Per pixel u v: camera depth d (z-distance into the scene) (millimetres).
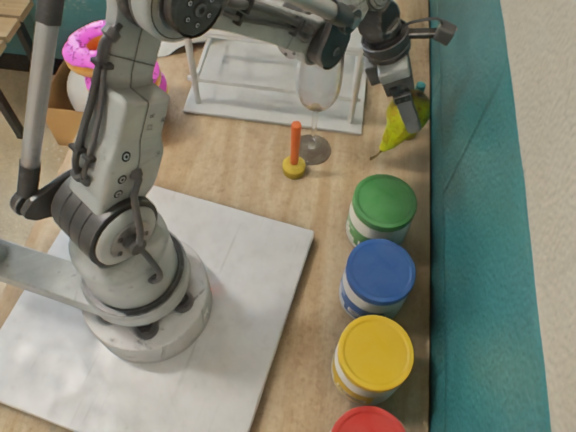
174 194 695
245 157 755
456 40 707
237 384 565
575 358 291
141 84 383
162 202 688
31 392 553
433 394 577
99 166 378
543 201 364
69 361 572
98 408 547
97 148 376
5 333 587
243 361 579
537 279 356
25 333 588
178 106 804
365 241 596
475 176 537
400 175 745
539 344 339
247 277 633
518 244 399
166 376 567
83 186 400
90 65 651
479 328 460
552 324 325
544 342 332
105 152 372
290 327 620
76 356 576
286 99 810
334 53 485
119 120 359
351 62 859
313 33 462
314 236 688
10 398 549
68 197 411
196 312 560
